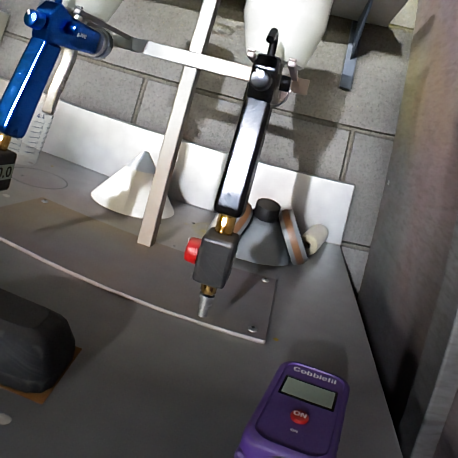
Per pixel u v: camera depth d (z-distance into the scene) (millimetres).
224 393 233
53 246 379
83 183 661
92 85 834
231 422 204
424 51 685
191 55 524
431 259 407
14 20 894
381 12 719
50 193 552
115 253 415
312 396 216
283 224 542
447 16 591
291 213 561
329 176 748
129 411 191
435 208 445
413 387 292
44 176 622
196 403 215
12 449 132
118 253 418
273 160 765
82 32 440
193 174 748
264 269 502
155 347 269
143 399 205
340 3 729
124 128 782
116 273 368
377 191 732
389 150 751
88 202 572
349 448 194
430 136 540
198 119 798
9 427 145
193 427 191
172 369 247
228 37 839
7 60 867
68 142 782
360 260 698
